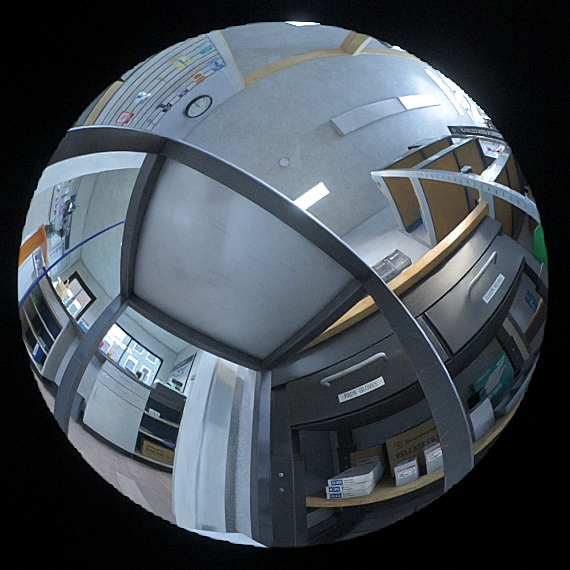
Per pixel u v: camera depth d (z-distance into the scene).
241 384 0.451
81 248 1.623
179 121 0.808
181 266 0.268
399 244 1.146
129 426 0.590
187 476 0.135
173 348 3.160
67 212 0.327
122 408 0.663
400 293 0.355
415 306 0.301
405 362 0.240
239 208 0.221
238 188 0.180
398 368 0.243
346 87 0.784
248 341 0.379
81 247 1.609
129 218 0.181
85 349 0.127
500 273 0.129
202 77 0.352
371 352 0.311
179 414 1.425
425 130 0.907
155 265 0.263
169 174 0.178
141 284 0.286
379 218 1.598
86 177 0.741
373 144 1.233
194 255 0.258
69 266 1.360
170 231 0.231
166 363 2.870
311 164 1.436
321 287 0.298
